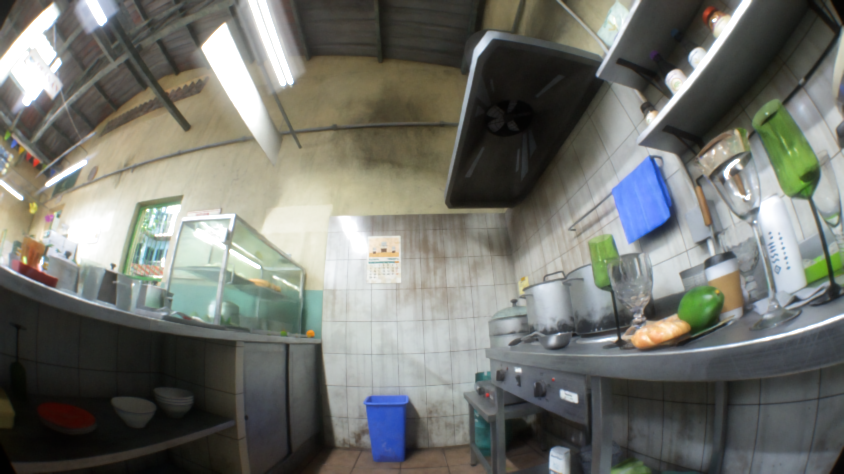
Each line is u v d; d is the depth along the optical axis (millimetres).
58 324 277
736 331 156
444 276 2104
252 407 903
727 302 222
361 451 1514
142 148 2606
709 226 452
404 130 2677
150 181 2372
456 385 1789
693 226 525
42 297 129
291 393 1290
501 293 2068
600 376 345
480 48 843
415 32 2771
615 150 907
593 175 1081
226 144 2581
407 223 2264
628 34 497
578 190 1215
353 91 2917
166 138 2659
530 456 1250
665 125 474
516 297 2059
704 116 407
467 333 1941
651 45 503
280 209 2278
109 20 811
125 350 583
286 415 1198
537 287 920
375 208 2317
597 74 669
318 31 2854
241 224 1176
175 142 2620
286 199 2320
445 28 2673
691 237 563
